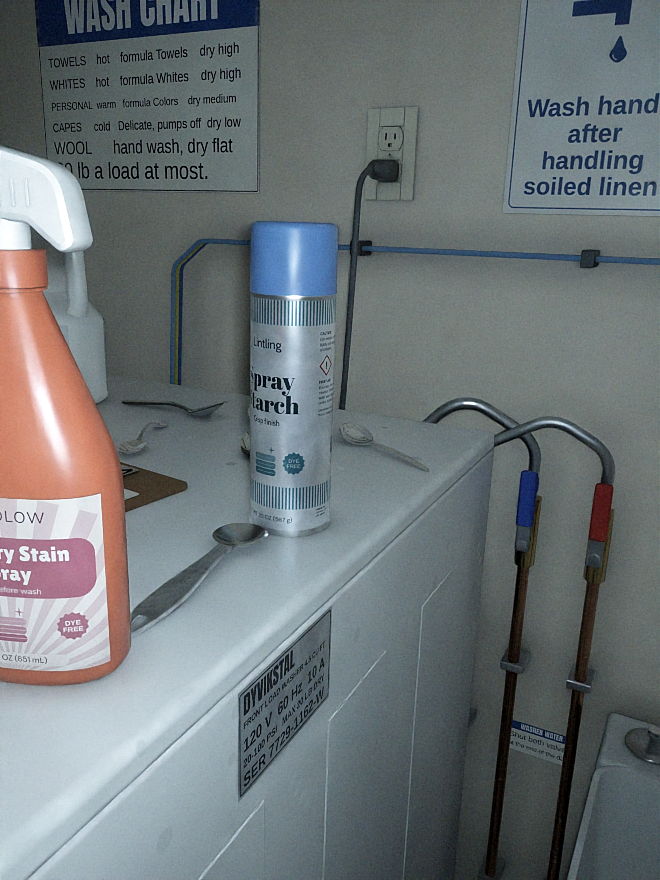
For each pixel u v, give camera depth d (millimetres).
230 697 428
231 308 1175
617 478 968
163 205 1188
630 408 941
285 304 538
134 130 1178
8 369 356
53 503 364
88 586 381
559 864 1099
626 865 949
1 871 291
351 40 991
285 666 483
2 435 360
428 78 958
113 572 391
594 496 922
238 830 460
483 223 969
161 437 838
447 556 790
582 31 867
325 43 1008
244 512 633
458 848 1221
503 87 920
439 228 997
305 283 535
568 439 985
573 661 1054
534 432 1003
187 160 1147
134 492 656
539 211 934
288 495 578
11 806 315
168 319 1237
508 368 999
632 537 977
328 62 1013
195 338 1221
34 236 913
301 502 581
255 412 574
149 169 1183
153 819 377
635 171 876
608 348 936
